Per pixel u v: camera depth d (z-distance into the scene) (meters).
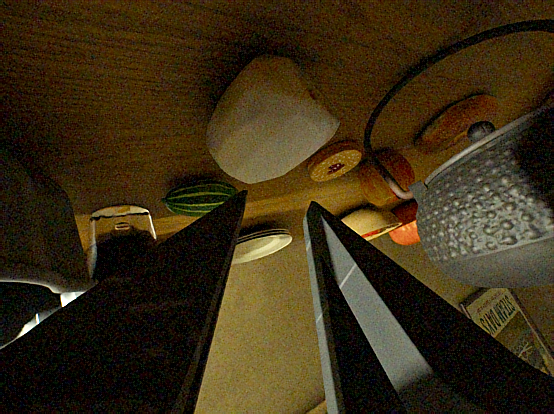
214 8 0.114
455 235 0.135
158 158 0.197
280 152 0.135
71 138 0.152
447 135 0.292
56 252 0.126
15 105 0.124
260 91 0.115
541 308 1.328
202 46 0.128
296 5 0.125
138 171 0.203
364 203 0.603
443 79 0.230
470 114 0.271
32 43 0.104
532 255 0.108
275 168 0.148
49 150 0.155
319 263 0.070
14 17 0.095
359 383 0.055
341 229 0.066
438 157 0.457
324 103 0.134
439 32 0.175
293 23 0.133
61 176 0.179
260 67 0.117
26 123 0.134
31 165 0.161
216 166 0.235
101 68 0.122
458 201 0.132
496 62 0.234
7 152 0.116
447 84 0.240
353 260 0.053
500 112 0.355
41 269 0.097
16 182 0.110
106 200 0.225
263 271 0.723
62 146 0.156
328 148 0.271
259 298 0.680
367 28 0.152
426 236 0.160
